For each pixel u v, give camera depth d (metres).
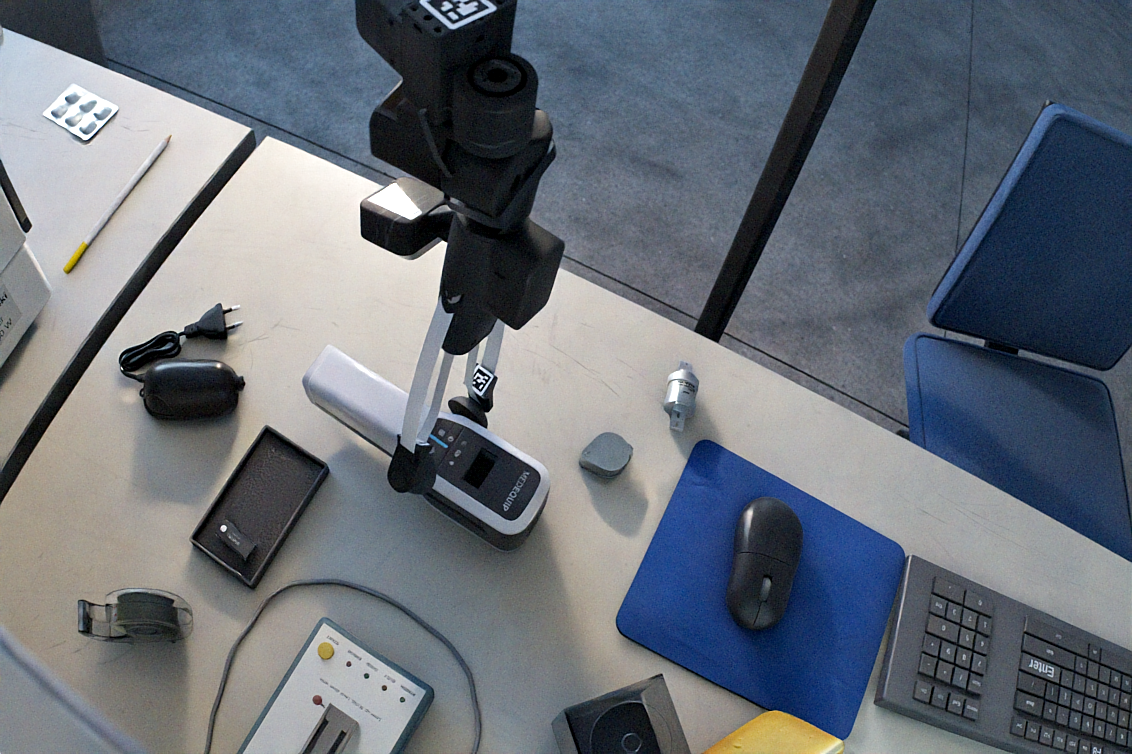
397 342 0.759
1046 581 0.716
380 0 0.416
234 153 0.851
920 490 0.750
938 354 1.197
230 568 0.626
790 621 0.670
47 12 1.569
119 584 0.614
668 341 0.795
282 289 0.771
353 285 0.782
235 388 0.695
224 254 0.782
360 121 1.900
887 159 2.077
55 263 0.753
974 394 1.159
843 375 1.719
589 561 0.682
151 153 0.825
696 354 0.792
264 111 1.888
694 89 2.094
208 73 1.938
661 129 2.002
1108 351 1.167
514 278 0.505
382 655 0.597
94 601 0.603
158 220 0.793
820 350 1.742
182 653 0.597
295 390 0.723
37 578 0.602
